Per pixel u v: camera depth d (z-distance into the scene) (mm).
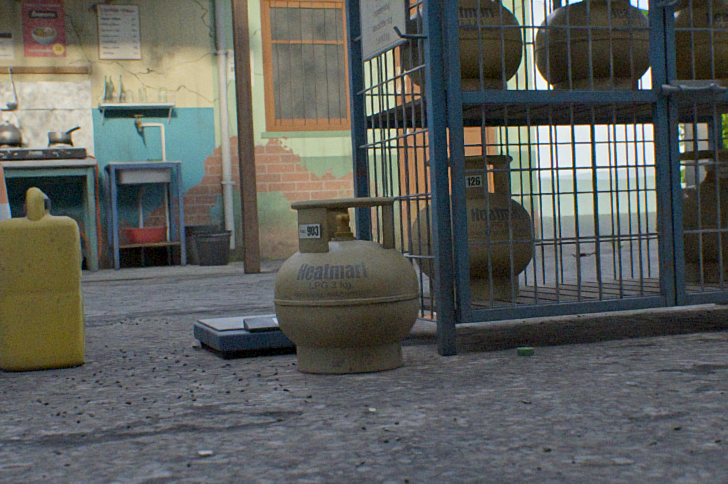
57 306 2065
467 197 2205
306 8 8545
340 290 1786
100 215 7952
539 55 2355
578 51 2268
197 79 8184
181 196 7647
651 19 2125
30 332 2053
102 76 7961
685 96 2136
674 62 2131
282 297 1848
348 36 2445
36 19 7808
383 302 1801
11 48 7754
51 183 7842
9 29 7754
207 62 8208
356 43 2439
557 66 2310
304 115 8540
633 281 2579
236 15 5958
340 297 1786
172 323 2955
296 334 1838
